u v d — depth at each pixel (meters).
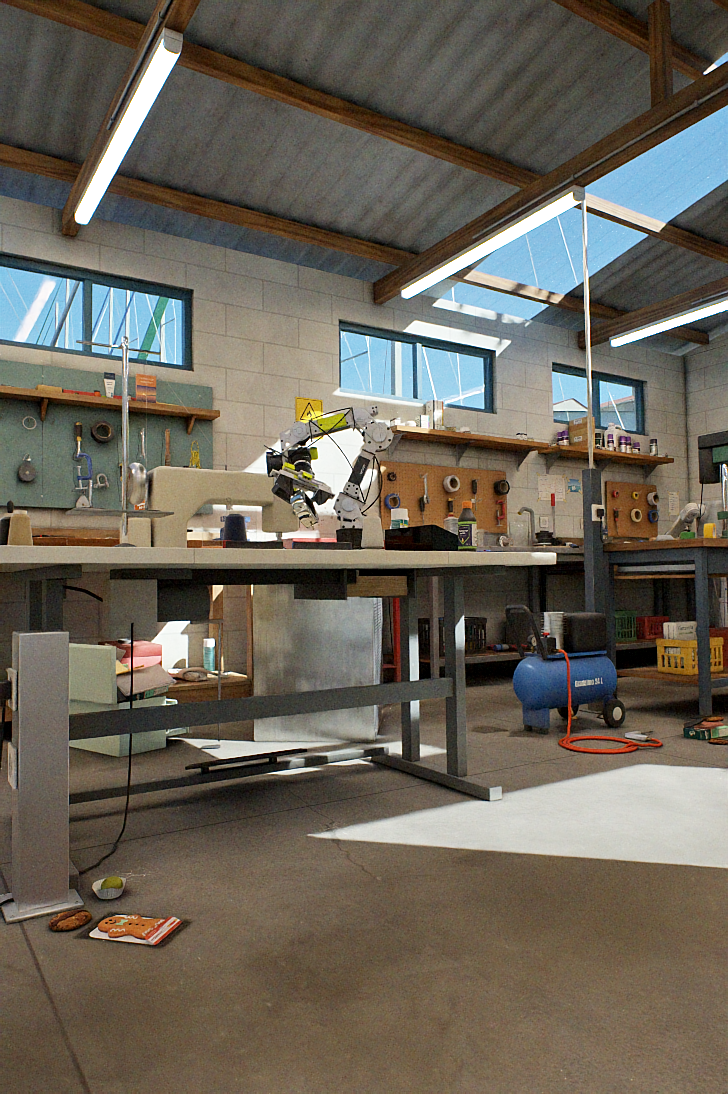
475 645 5.123
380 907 1.571
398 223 4.798
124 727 1.915
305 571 2.451
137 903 1.606
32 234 4.062
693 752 2.931
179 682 3.877
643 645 5.673
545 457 6.054
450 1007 1.196
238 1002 1.219
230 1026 1.152
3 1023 1.165
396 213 4.733
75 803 2.197
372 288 5.230
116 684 2.992
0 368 3.919
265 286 4.793
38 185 4.118
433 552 2.092
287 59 3.539
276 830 2.075
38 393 3.897
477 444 5.569
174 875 1.760
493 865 1.796
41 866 1.573
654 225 5.042
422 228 4.882
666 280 5.929
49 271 4.145
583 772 2.653
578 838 1.974
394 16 3.382
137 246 4.365
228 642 4.558
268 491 2.451
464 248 4.404
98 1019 1.173
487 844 1.940
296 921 1.511
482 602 5.637
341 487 5.028
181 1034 1.133
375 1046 1.097
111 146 3.230
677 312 5.519
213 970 1.322
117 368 4.275
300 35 3.421
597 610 3.880
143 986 1.271
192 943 1.423
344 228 4.776
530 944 1.400
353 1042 1.108
